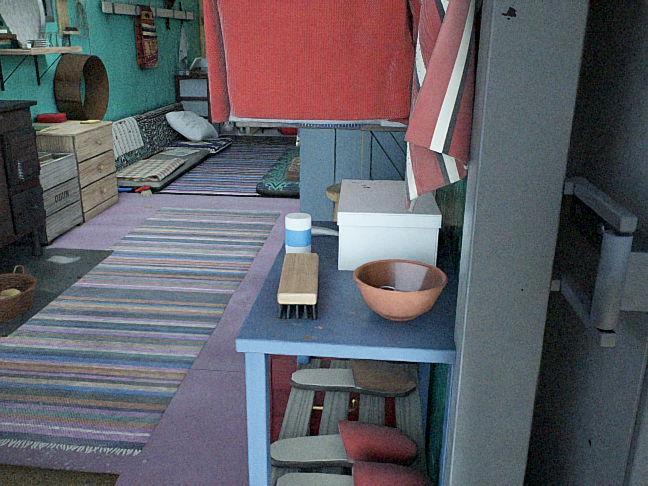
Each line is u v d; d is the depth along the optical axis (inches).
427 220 39.67
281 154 218.92
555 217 26.89
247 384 32.96
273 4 51.88
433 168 31.68
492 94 25.56
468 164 29.26
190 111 234.64
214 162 204.20
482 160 26.44
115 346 84.29
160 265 113.86
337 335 32.29
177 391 74.01
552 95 25.34
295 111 54.57
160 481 59.11
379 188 46.18
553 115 25.58
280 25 52.37
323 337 32.06
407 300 32.29
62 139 133.21
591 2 32.50
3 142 102.91
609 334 22.92
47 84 153.79
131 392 73.51
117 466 61.10
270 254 120.40
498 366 29.37
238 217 144.22
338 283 39.05
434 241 40.20
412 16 52.94
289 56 53.13
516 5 24.43
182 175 185.04
